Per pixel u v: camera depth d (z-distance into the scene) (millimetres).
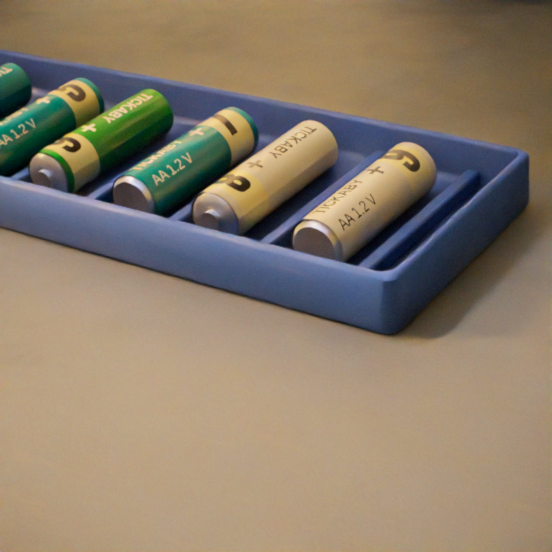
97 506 290
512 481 288
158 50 506
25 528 286
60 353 341
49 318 355
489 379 319
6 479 300
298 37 507
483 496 284
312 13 528
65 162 395
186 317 351
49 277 373
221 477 296
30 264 380
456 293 352
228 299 357
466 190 384
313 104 456
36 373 334
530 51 482
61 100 429
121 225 369
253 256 348
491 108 444
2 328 353
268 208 377
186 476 297
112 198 397
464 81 464
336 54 491
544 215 382
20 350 343
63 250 385
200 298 358
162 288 364
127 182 379
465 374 322
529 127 430
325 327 343
